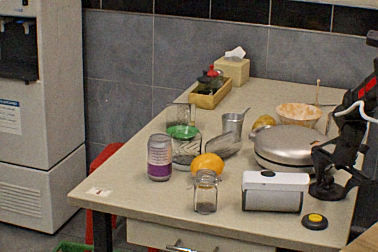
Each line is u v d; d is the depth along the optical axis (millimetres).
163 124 2023
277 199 1459
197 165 1611
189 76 2651
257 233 1407
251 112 2155
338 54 2410
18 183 2657
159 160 1602
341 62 2417
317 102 2197
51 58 2474
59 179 2686
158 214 1477
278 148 1656
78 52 2688
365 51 2370
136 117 2804
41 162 2573
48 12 2394
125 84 2765
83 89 2845
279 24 2447
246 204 1469
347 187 1507
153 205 1512
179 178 1657
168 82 2693
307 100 2296
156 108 2755
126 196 1551
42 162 2572
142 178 1650
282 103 2255
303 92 2385
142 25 2641
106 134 2887
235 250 1456
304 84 2484
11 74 2442
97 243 1642
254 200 1463
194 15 2550
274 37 2472
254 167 1735
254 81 2498
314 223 1420
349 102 1431
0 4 2378
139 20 2638
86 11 2705
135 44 2682
